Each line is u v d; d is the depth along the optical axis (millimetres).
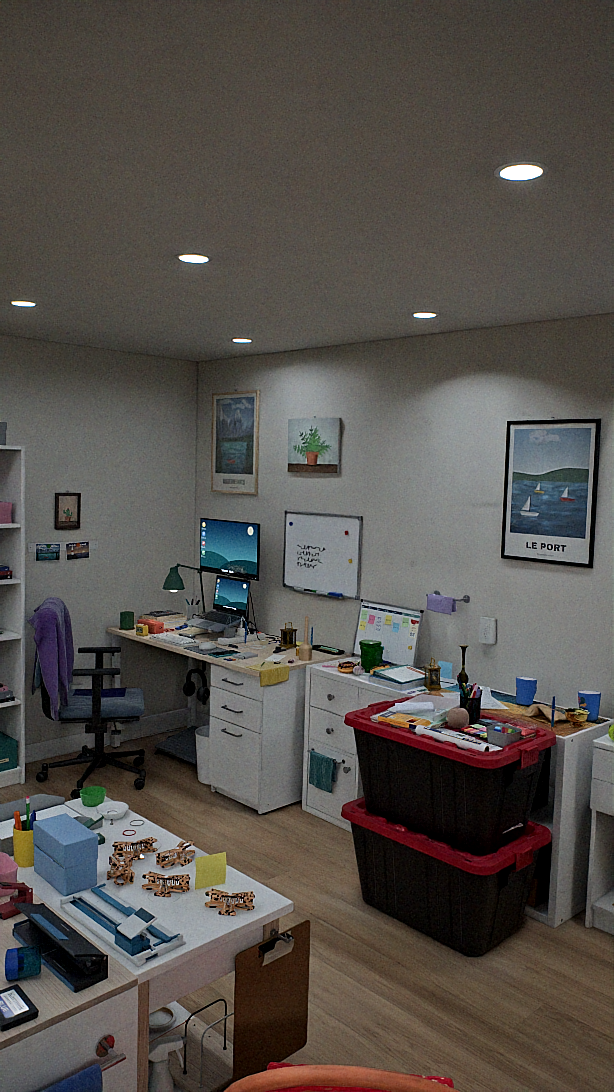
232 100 1563
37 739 4855
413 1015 2667
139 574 5249
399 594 4301
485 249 2538
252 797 4170
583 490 3544
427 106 1563
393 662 4186
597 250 2511
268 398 4956
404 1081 1205
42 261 2855
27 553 4718
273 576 4987
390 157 1821
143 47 1374
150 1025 2115
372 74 1444
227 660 4274
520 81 1453
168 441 5319
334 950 3017
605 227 2280
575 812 3241
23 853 2023
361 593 4489
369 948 3036
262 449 5012
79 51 1394
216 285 3150
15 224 2420
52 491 4793
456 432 4009
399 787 3163
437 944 3075
